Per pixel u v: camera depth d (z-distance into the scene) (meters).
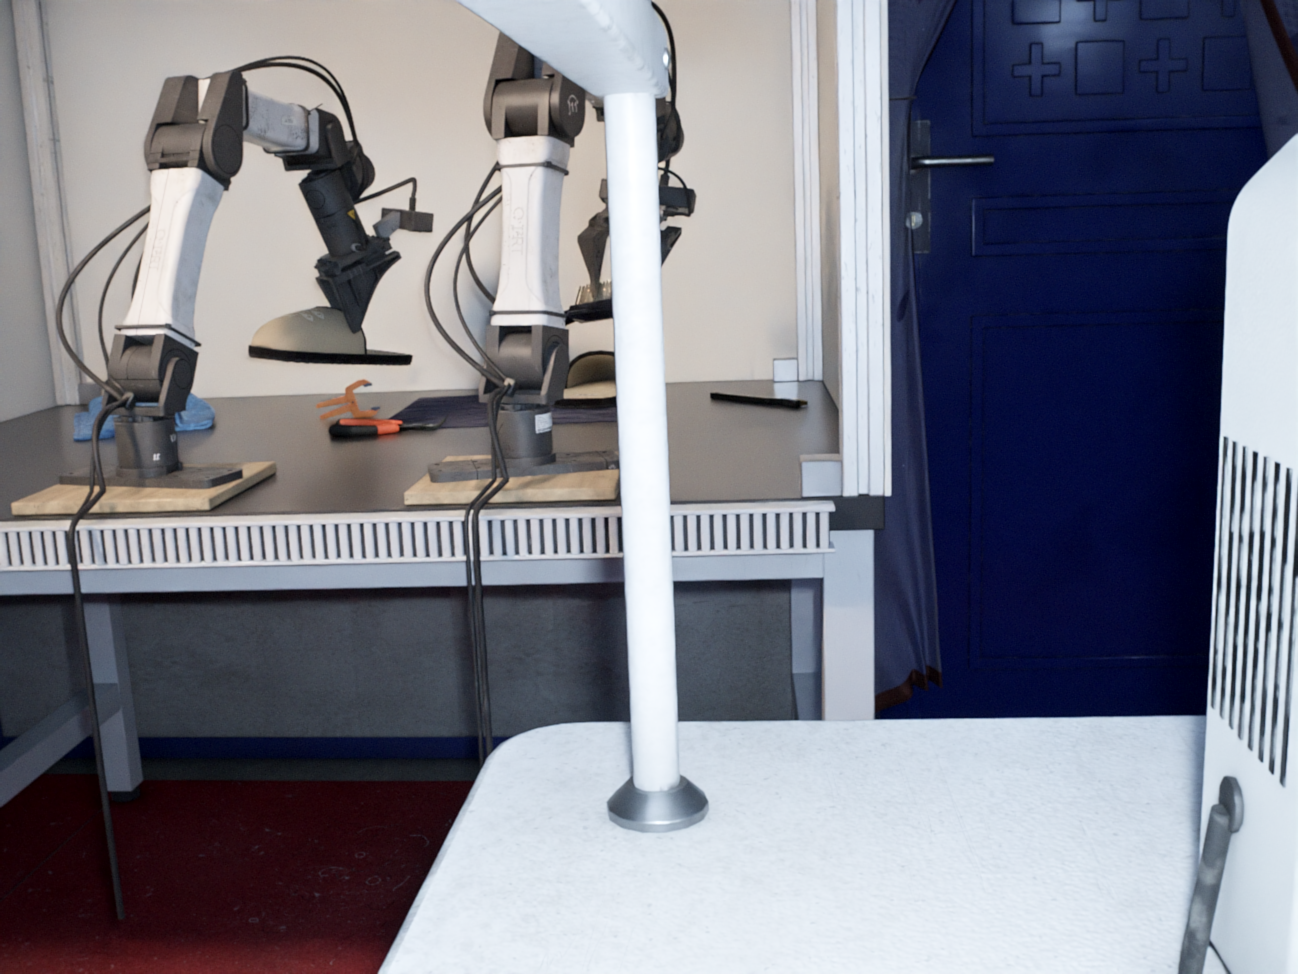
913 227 2.332
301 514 1.353
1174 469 2.384
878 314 1.282
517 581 1.366
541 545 1.319
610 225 0.485
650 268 0.484
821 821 0.517
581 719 2.550
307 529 1.326
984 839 0.496
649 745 0.518
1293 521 0.332
